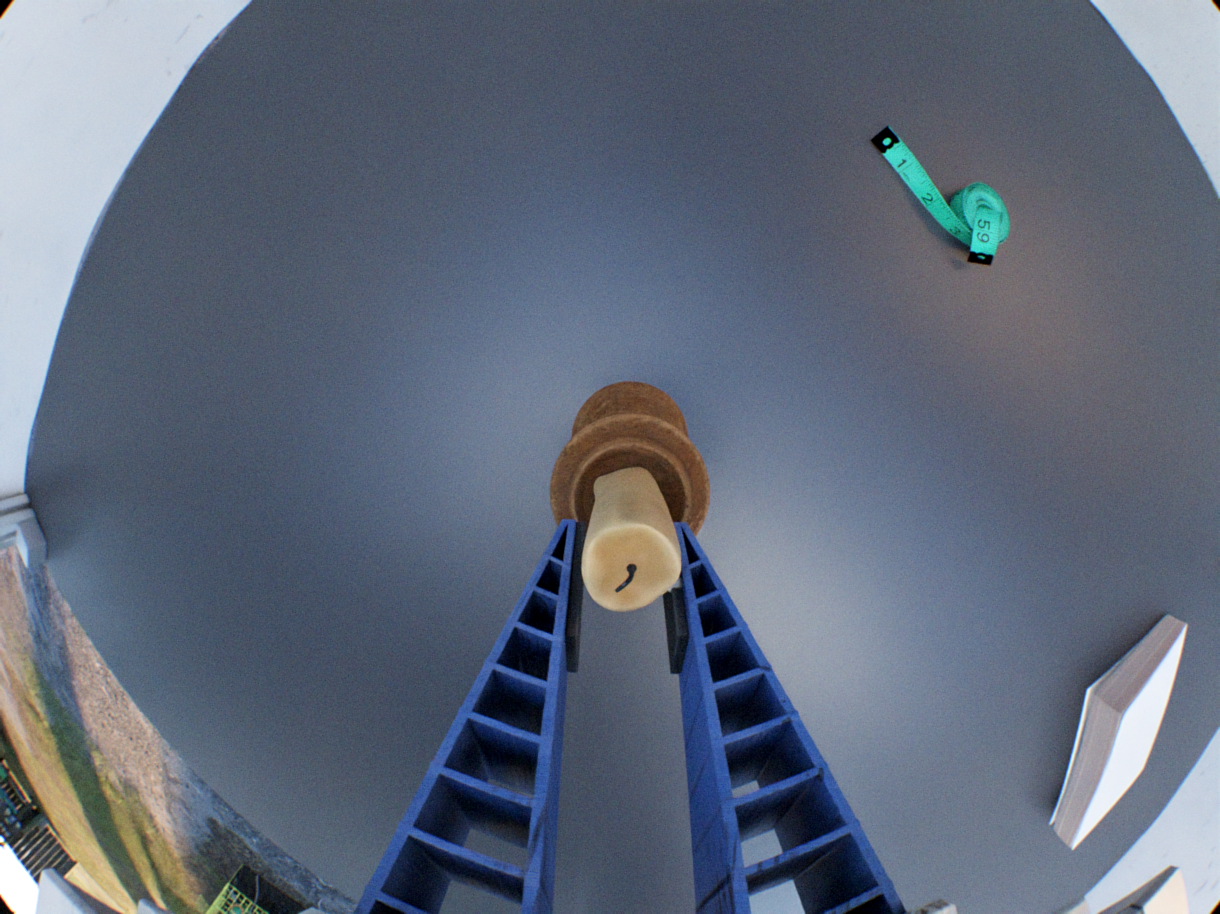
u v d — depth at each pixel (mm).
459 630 283
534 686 68
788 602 274
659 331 257
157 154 244
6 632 1548
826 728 285
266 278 258
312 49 234
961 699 281
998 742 287
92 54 117
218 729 310
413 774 301
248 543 282
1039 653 276
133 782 1560
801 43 228
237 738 310
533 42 234
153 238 255
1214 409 238
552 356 260
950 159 234
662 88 237
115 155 223
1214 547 257
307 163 247
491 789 51
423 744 296
